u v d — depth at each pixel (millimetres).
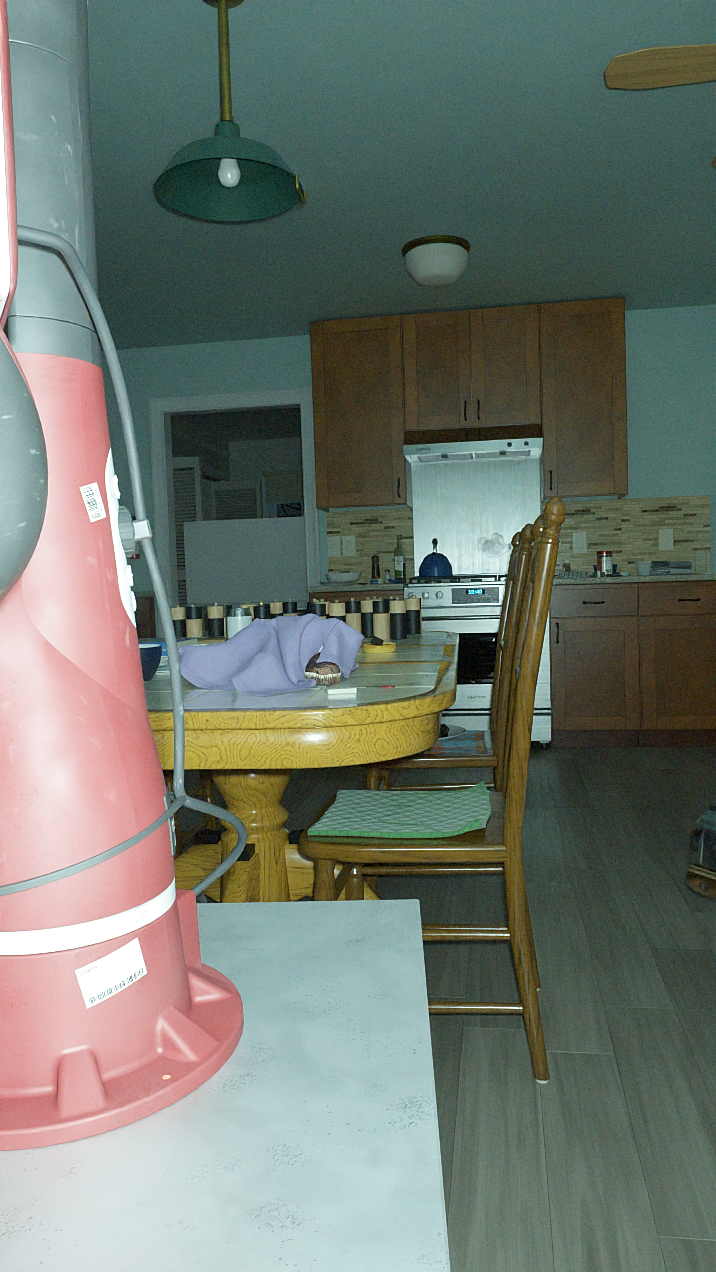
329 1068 485
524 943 1626
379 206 3556
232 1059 497
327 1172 399
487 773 4235
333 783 4134
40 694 464
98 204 3445
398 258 4148
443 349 4966
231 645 1682
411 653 2206
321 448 5100
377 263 4205
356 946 645
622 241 4019
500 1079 1664
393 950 636
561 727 4698
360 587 4799
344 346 5050
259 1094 462
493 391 4939
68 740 466
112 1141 426
